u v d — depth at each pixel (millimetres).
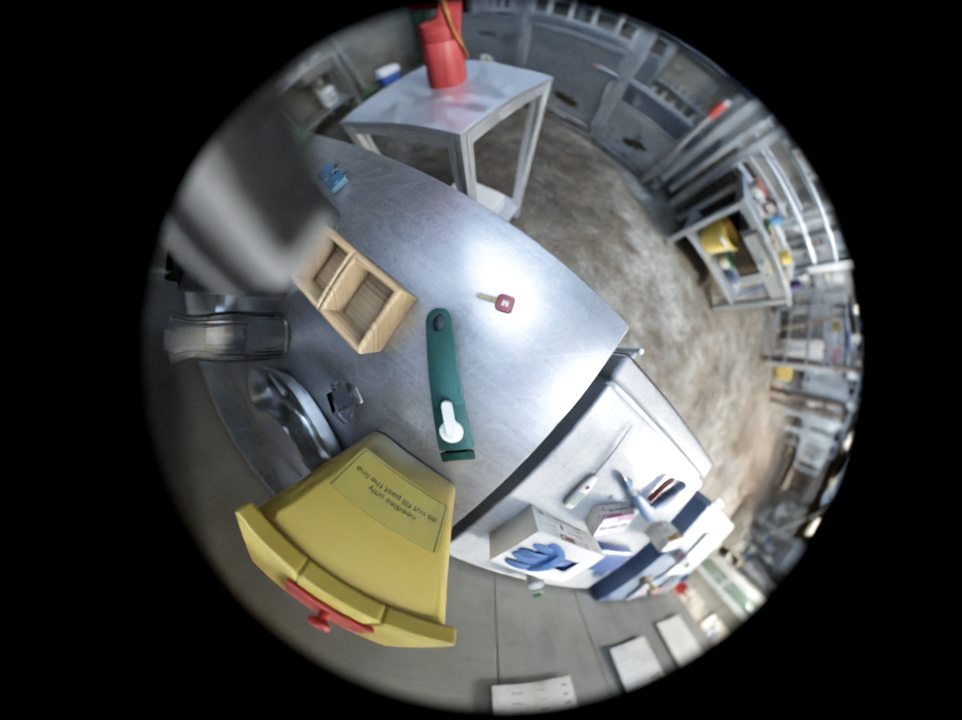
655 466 336
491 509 324
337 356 241
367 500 137
